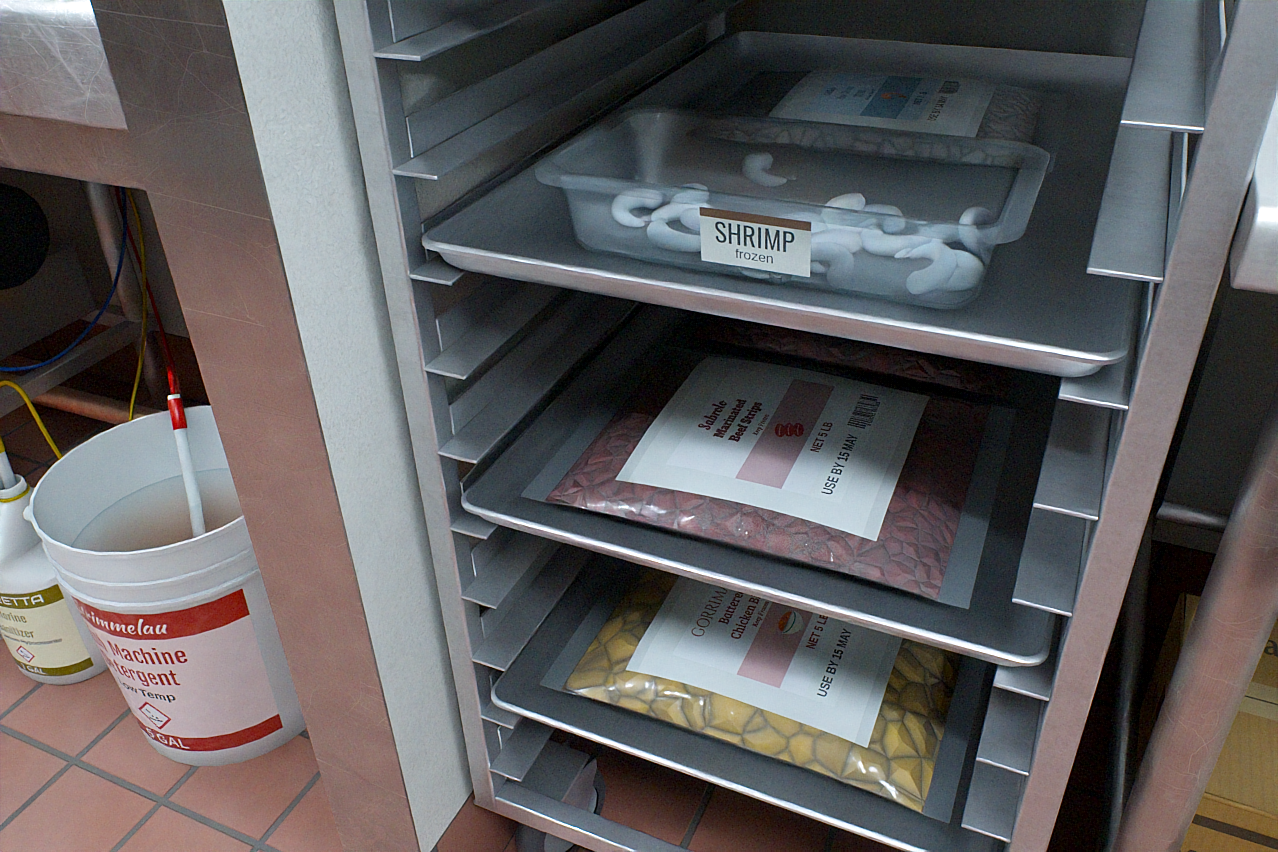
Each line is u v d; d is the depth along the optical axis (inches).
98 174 39.15
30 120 39.18
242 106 24.08
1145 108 19.86
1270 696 34.58
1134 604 44.71
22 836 48.54
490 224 30.74
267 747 52.06
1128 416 22.16
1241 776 31.98
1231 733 33.36
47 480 48.15
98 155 38.58
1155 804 27.98
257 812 49.27
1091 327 24.81
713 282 27.64
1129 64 41.55
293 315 27.04
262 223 25.76
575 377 40.06
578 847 46.72
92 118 29.16
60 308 72.10
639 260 28.97
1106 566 24.21
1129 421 22.19
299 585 33.48
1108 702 53.35
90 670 56.45
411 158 30.37
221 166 25.35
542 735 41.42
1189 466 51.98
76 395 70.40
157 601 44.88
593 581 44.08
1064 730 27.23
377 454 31.85
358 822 40.35
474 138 29.14
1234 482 51.43
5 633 54.92
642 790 49.68
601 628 40.78
